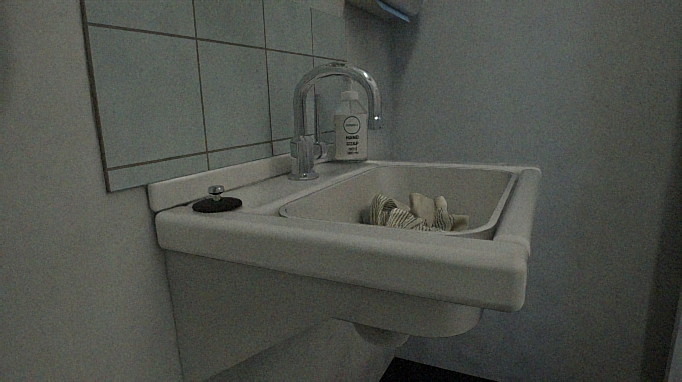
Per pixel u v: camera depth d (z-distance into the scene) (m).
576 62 0.993
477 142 1.141
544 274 1.132
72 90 0.403
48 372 0.397
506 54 1.061
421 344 1.353
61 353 0.409
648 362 1.054
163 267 0.520
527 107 1.065
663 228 0.980
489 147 1.129
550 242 1.108
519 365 1.217
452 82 1.137
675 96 0.916
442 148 1.188
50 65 0.382
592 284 1.080
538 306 1.157
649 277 1.015
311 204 0.573
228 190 0.620
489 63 1.084
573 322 1.122
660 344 1.033
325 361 0.945
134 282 0.483
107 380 0.457
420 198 0.712
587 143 1.019
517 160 1.103
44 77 0.378
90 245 0.431
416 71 1.176
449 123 1.165
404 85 1.200
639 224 1.002
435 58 1.144
